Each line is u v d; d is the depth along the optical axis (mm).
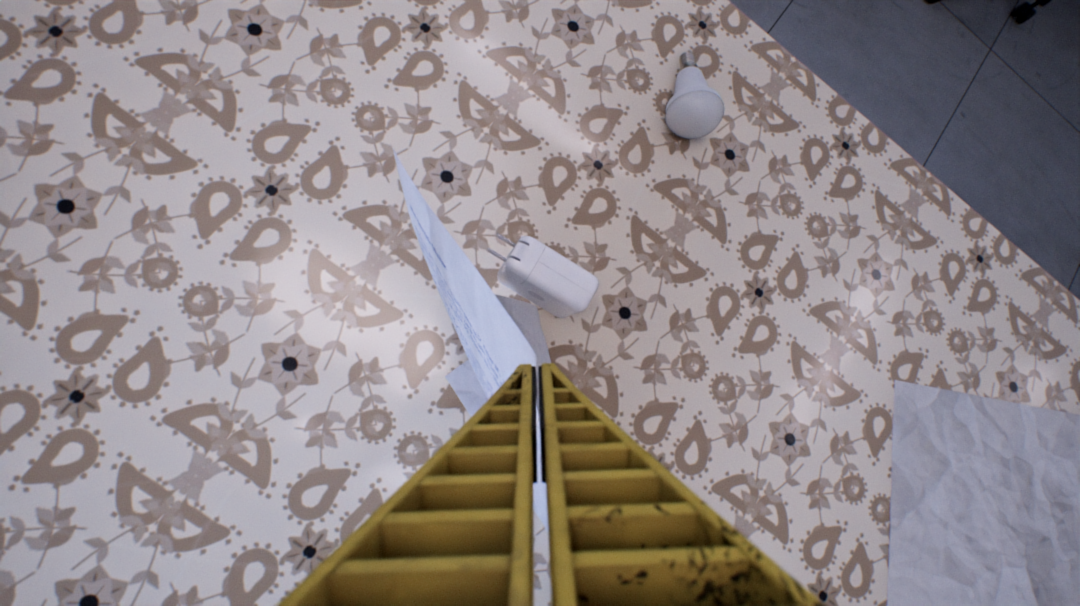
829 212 505
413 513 86
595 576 73
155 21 395
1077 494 520
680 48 495
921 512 477
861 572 456
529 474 98
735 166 489
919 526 475
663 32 494
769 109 507
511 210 434
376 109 422
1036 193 1636
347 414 383
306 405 378
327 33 422
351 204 406
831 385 477
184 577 347
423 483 96
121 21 389
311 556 365
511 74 453
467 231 424
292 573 361
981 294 531
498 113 445
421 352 402
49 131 368
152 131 383
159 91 388
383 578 72
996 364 522
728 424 449
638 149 469
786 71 519
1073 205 1664
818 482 460
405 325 402
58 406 345
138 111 383
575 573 73
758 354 465
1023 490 506
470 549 85
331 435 379
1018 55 1710
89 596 334
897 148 536
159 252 372
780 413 461
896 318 504
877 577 459
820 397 473
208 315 373
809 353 477
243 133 397
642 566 73
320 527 369
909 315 508
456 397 402
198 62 397
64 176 366
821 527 454
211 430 363
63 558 334
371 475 381
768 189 494
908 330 505
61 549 334
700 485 435
